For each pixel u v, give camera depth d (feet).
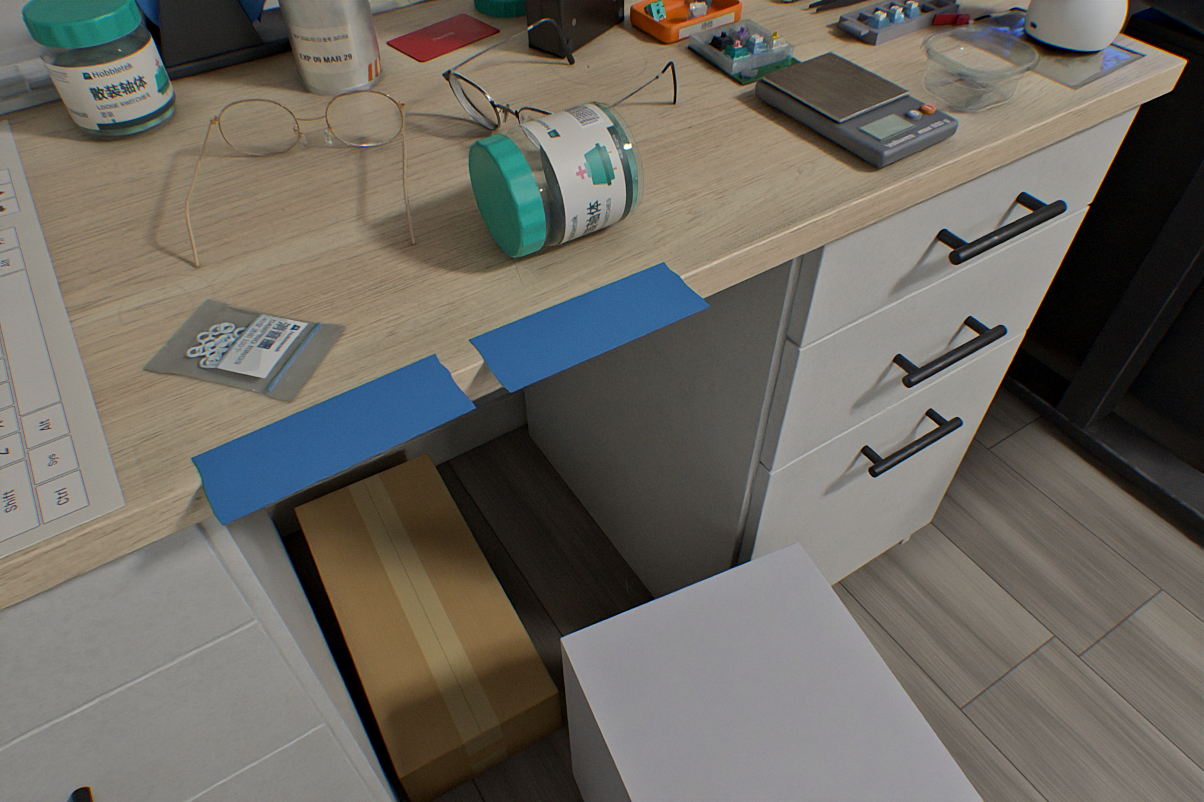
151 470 1.296
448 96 2.114
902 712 2.296
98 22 1.787
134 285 1.606
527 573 3.948
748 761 2.209
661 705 2.314
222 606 1.549
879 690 2.339
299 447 1.324
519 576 3.938
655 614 2.504
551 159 1.503
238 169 1.887
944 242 2.143
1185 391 4.167
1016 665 3.619
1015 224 2.154
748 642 2.441
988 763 3.339
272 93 2.132
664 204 1.781
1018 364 4.689
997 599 3.838
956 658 3.643
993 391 3.177
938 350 2.636
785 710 2.302
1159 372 4.243
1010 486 4.278
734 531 2.838
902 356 2.475
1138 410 4.630
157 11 2.089
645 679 2.366
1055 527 4.105
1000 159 2.002
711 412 2.629
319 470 1.292
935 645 3.685
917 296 2.316
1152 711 3.478
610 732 2.264
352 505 3.783
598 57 2.258
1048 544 4.039
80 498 1.257
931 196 1.935
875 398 2.603
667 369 2.771
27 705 1.435
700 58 2.250
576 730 2.773
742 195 1.802
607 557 4.006
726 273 1.685
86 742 1.580
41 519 1.231
